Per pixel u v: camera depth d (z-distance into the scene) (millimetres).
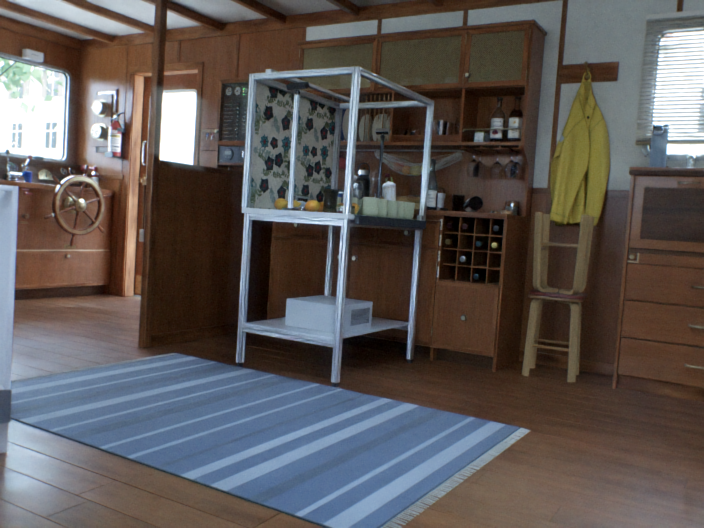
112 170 6034
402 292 4086
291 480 2024
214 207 4236
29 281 5370
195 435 2376
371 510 1850
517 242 3968
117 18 5247
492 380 3596
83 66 6207
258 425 2537
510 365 4037
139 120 5955
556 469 2286
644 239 3504
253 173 3539
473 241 3918
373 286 4185
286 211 3339
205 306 4243
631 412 3116
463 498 1986
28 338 3889
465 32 4059
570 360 3666
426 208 3880
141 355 3638
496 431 2663
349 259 4268
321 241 4371
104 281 5993
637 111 3847
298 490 1953
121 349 3758
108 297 5882
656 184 3471
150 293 3837
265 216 3419
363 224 3224
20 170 5635
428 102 3783
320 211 3546
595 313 3979
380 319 3971
